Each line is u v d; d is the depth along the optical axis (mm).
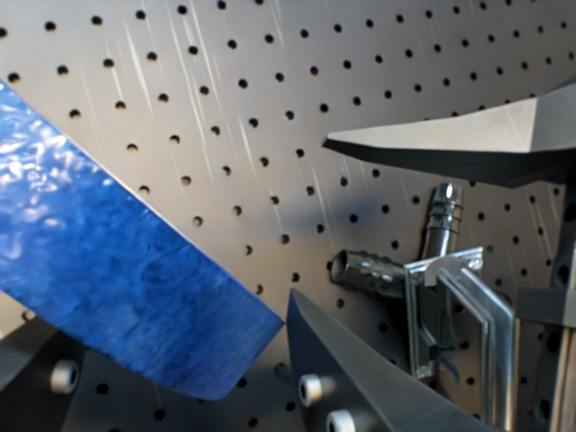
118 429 290
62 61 282
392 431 74
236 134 312
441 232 334
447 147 143
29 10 278
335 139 146
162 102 311
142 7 298
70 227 80
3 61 272
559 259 156
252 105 317
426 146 144
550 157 145
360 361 93
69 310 82
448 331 304
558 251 158
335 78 337
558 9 406
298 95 328
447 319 302
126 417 282
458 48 371
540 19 399
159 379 95
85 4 288
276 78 335
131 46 295
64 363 97
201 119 306
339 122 336
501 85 383
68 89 282
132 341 89
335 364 93
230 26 315
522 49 391
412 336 325
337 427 86
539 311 150
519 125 142
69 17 285
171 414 290
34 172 78
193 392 105
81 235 81
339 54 339
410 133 145
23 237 78
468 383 284
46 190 79
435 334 325
